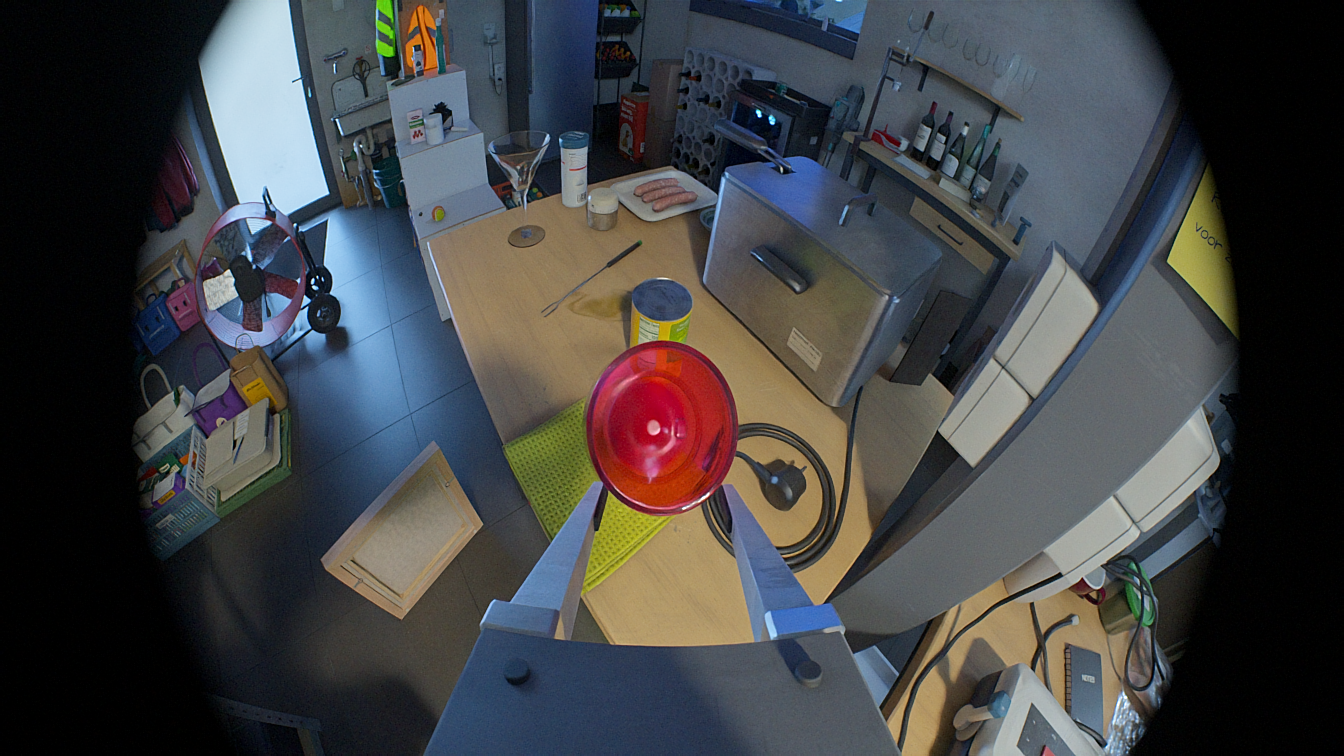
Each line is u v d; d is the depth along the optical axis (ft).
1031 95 3.777
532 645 0.250
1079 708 0.847
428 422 4.655
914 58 4.619
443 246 2.174
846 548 1.372
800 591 0.365
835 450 1.653
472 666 0.219
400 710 2.558
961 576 1.009
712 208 2.681
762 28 7.071
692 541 1.331
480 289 1.966
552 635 0.291
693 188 2.982
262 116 5.048
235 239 3.421
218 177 4.737
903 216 6.547
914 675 1.073
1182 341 0.360
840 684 0.221
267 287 4.272
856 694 0.210
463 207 5.419
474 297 1.922
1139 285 0.425
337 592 3.039
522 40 7.450
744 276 1.863
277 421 3.847
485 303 1.905
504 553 3.866
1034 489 0.746
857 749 0.171
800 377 1.822
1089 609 1.177
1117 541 0.563
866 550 1.708
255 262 3.775
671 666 0.245
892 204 6.636
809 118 6.489
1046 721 0.701
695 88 8.517
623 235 2.445
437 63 4.997
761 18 6.902
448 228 5.015
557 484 1.364
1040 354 0.681
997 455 0.827
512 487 4.363
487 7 7.386
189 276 4.726
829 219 1.584
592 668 0.238
